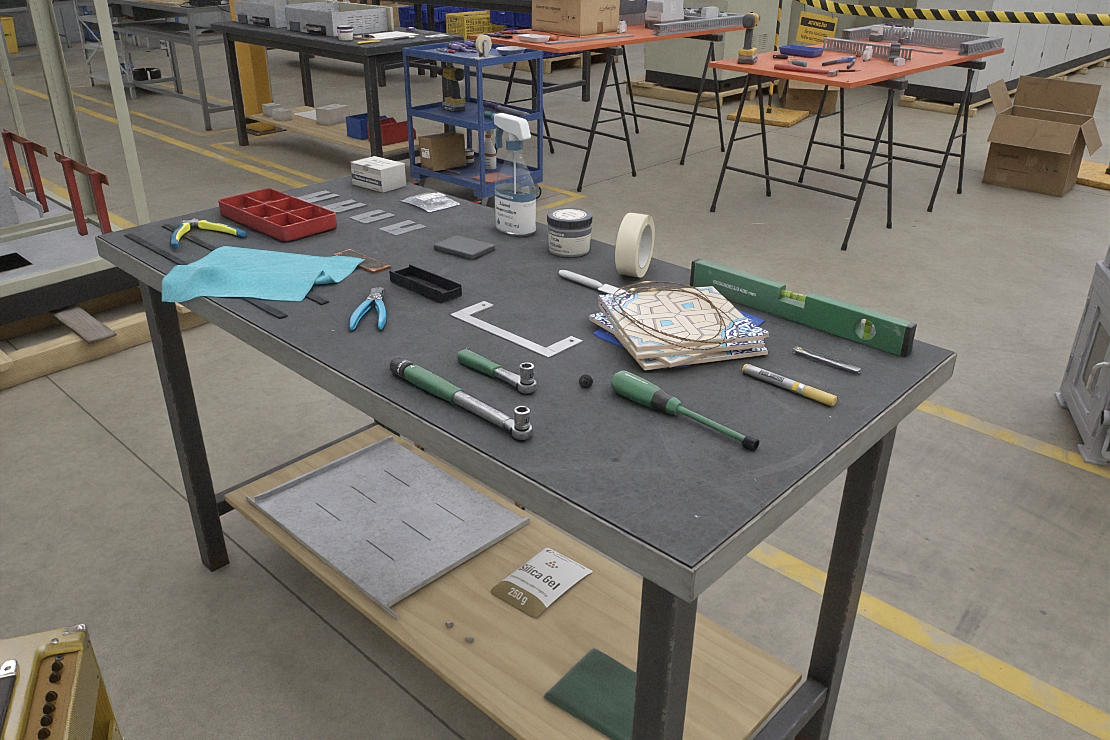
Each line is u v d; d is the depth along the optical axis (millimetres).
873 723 1785
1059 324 3530
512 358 1326
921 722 1786
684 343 1294
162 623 2022
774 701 1587
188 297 1550
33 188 4239
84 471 2565
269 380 3068
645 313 1386
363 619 2043
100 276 3385
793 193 5126
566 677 1626
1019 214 4821
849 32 5117
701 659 1677
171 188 5153
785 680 1631
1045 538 2316
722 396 1227
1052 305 3701
